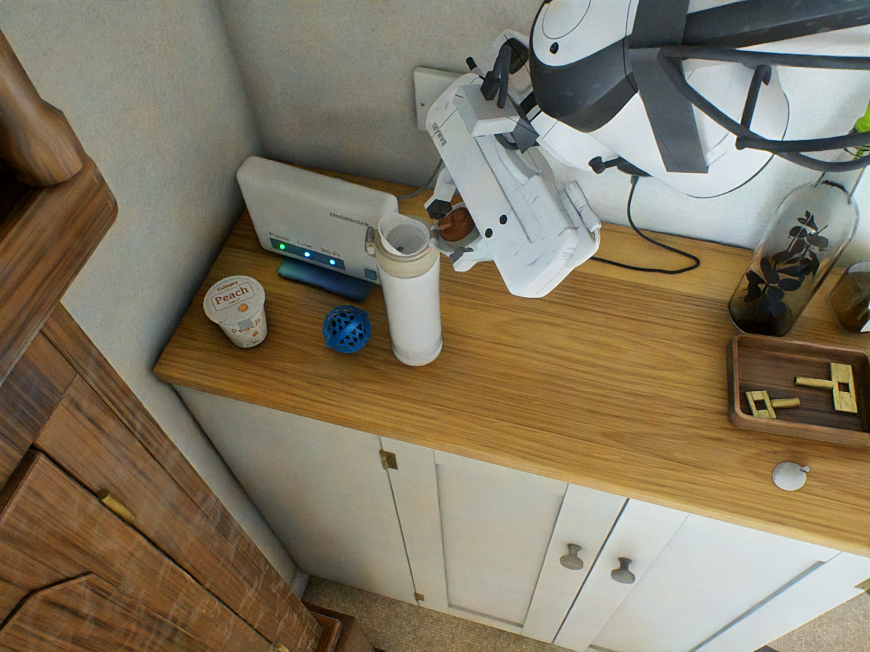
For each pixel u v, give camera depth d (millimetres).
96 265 733
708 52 344
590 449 780
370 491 1026
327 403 818
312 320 881
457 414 807
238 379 838
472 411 808
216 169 917
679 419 797
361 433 860
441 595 1432
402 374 836
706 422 794
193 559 650
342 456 941
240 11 842
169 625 606
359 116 926
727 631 1109
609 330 863
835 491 748
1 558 400
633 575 949
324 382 833
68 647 472
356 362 847
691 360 838
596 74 392
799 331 856
